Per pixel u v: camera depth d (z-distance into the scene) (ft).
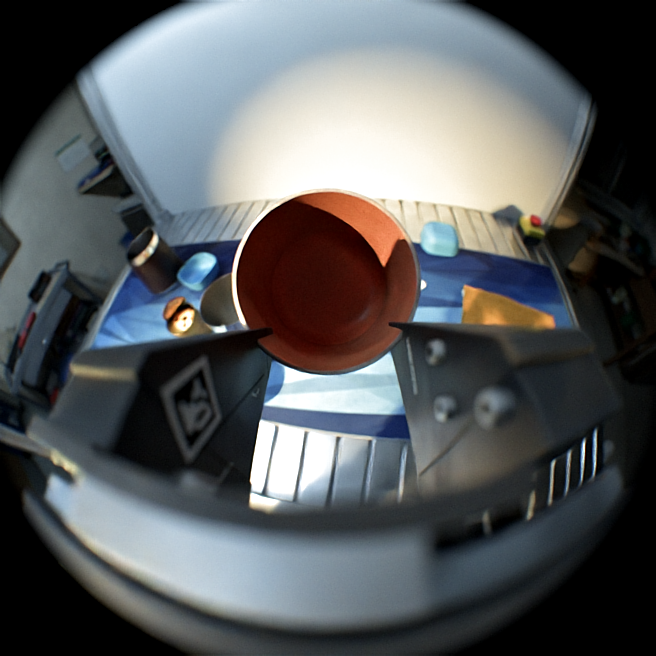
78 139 2.531
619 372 3.083
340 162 1.935
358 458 1.161
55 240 3.080
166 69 0.960
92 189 3.730
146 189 2.237
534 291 1.504
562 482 0.811
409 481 1.062
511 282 1.570
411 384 0.279
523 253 1.710
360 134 1.649
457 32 0.581
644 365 2.170
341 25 0.760
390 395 1.304
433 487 0.189
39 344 2.226
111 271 5.159
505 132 1.214
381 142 1.682
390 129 1.552
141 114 1.338
